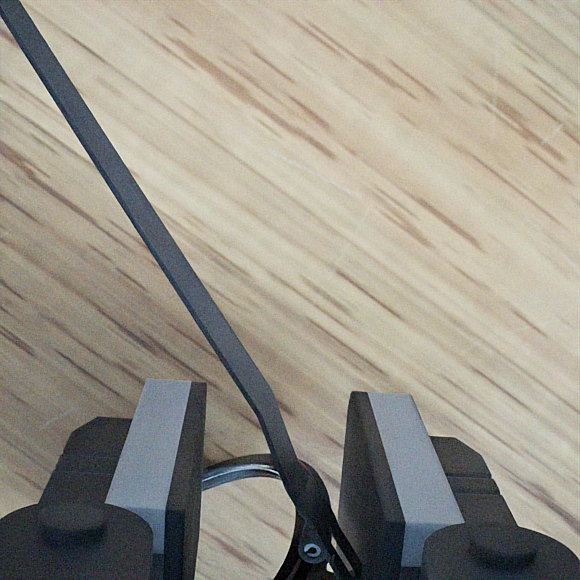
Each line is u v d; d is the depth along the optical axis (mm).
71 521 76
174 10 116
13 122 125
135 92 120
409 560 86
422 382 129
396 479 94
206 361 133
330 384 131
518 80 112
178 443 99
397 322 126
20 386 140
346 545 97
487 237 120
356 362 130
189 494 91
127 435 100
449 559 77
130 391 137
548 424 128
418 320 126
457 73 113
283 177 121
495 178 117
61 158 125
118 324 133
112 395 138
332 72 116
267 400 93
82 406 139
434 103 115
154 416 105
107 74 120
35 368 138
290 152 120
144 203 91
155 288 130
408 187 119
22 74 122
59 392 139
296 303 128
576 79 111
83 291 132
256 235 125
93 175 126
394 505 89
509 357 126
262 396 93
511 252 120
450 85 114
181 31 117
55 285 133
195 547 114
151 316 132
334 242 124
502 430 130
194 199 125
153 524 85
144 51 118
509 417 129
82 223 128
